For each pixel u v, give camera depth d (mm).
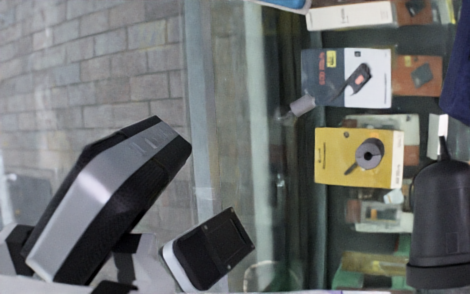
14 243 134
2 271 131
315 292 109
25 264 137
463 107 226
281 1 370
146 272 125
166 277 124
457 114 235
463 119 238
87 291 102
